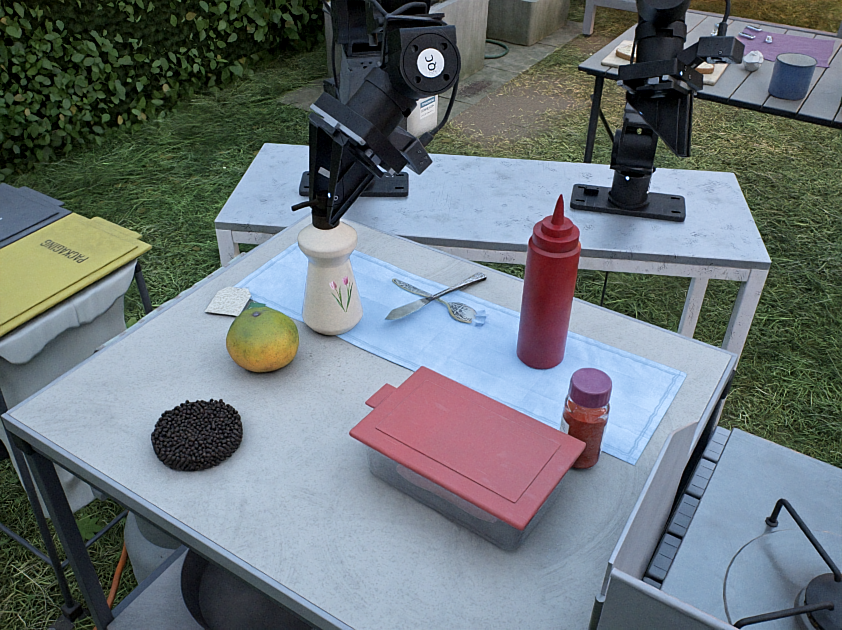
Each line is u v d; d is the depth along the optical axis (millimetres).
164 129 3250
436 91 760
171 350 925
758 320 2299
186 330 956
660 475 548
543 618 655
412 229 1270
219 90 3603
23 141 2795
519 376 893
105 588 1581
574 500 754
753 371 2115
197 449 778
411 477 752
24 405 850
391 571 690
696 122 3432
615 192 1312
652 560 820
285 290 1022
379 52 1083
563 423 764
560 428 775
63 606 1510
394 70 772
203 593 1100
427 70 753
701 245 1240
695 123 3424
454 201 1344
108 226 1421
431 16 787
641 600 443
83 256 1330
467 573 689
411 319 974
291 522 730
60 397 860
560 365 909
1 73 2687
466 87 3714
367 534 721
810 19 4628
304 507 744
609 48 2084
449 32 750
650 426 832
